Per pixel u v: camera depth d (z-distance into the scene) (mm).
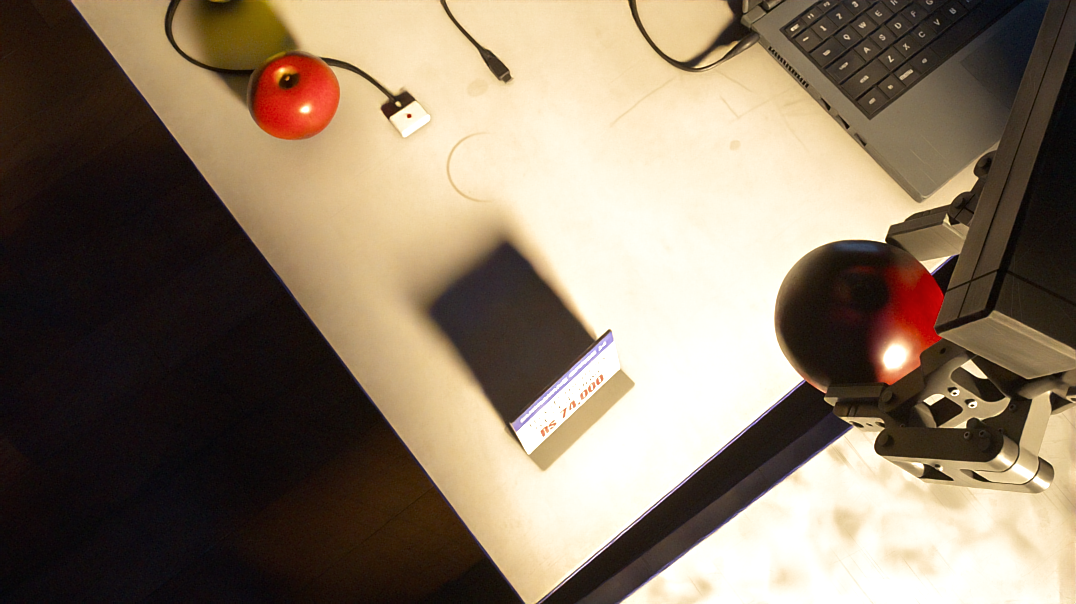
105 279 1605
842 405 394
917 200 782
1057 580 726
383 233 776
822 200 788
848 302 391
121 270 1610
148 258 1617
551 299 760
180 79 819
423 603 1449
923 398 351
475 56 827
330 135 803
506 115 810
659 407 734
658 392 738
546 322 754
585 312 757
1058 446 757
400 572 1463
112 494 1496
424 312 756
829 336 393
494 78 821
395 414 731
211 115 808
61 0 1771
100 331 1577
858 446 756
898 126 791
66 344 1570
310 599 1450
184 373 1556
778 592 722
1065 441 758
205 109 810
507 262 769
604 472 718
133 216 1642
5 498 1493
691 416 732
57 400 1541
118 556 1468
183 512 1488
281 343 1573
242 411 1538
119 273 1609
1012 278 226
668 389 738
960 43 814
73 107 1704
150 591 1452
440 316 755
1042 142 237
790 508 741
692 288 764
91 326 1580
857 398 383
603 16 840
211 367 1560
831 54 810
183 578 1458
